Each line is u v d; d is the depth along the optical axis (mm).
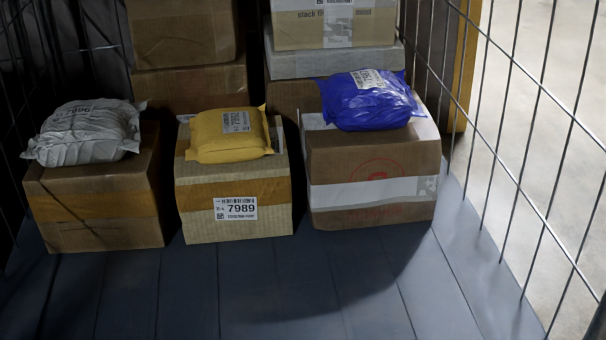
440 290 699
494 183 1204
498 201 1151
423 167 754
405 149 734
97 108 731
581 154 1289
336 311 677
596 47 1859
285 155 755
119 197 719
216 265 747
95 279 728
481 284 704
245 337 647
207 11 781
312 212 777
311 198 765
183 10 776
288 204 764
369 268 737
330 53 840
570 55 1793
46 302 691
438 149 742
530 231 1068
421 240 779
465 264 736
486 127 1403
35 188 701
